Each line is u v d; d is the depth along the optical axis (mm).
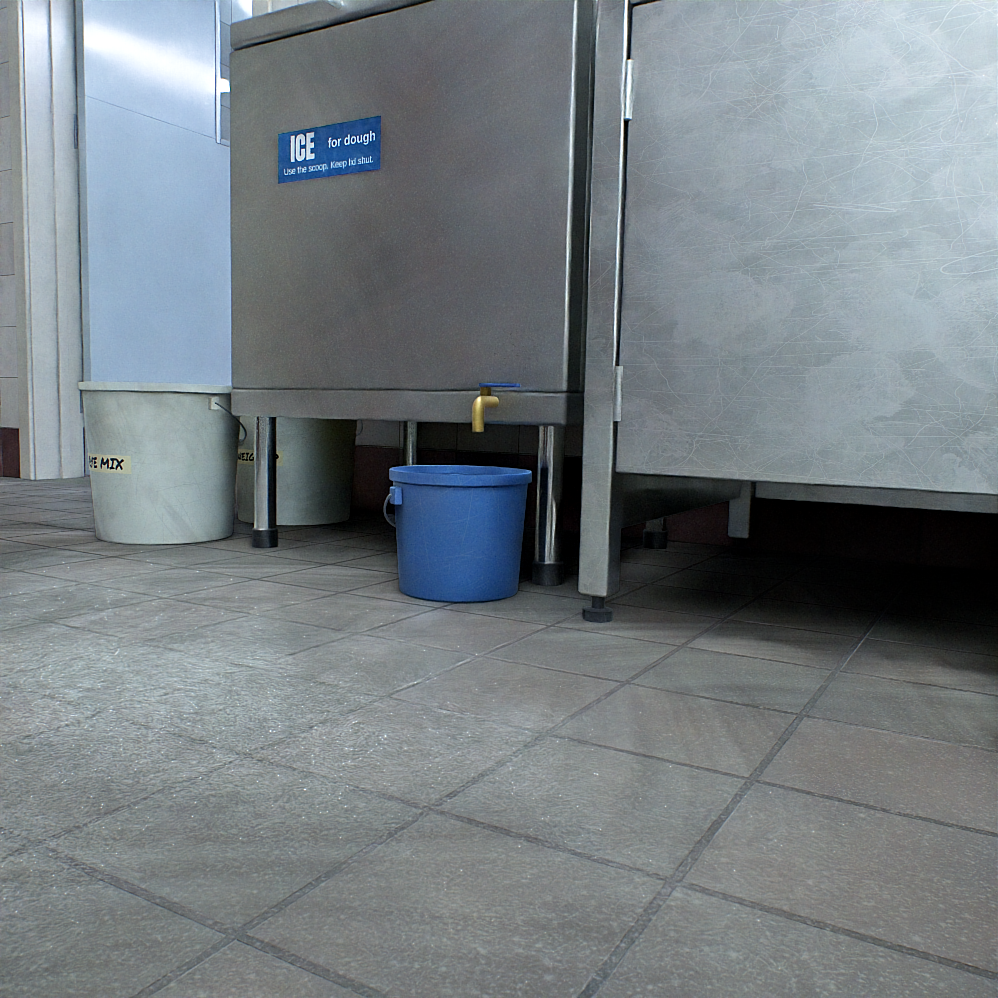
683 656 890
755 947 405
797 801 560
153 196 2911
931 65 816
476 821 522
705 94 920
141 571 1270
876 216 848
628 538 1724
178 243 3004
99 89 2727
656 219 956
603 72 971
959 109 807
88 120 2704
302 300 1392
